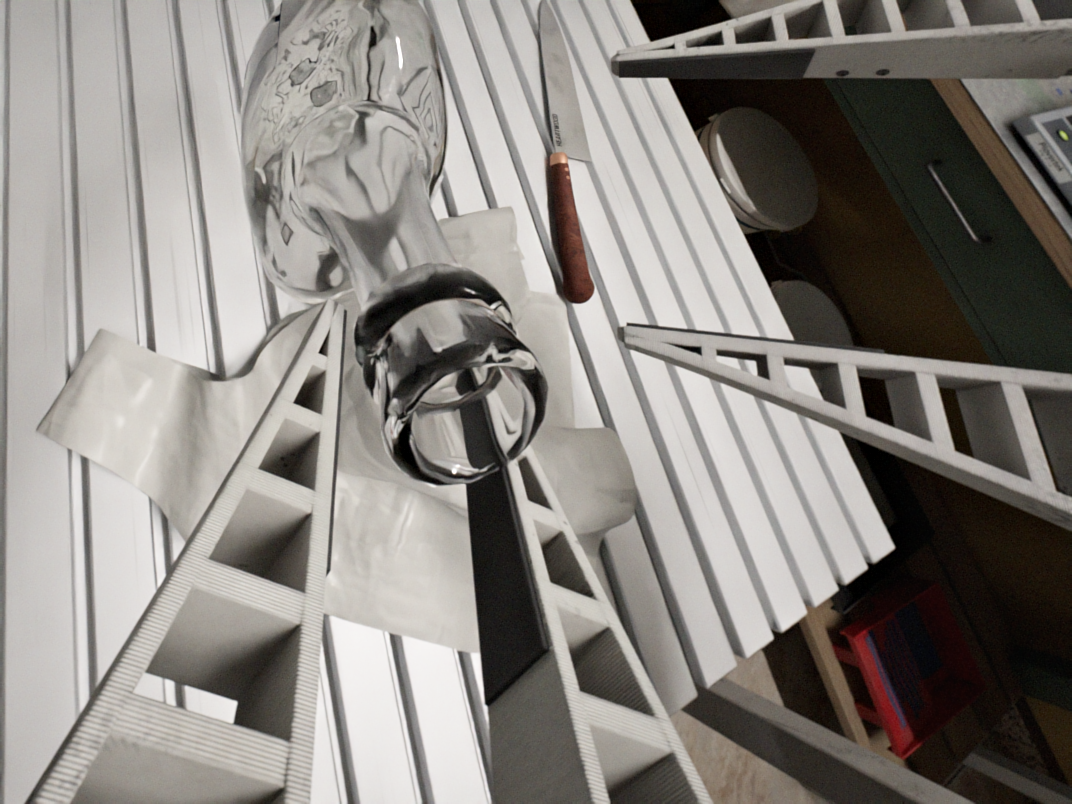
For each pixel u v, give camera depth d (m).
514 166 0.545
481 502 0.111
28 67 0.423
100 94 0.432
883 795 0.505
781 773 1.091
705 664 0.396
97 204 0.397
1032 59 0.157
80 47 0.443
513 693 0.085
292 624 0.069
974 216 0.815
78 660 0.303
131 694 0.056
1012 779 1.121
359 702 0.326
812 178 1.247
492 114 0.549
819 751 0.554
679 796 0.076
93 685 0.303
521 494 0.106
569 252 0.488
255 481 0.082
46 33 0.438
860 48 0.165
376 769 0.316
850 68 0.173
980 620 1.192
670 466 0.455
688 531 0.443
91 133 0.417
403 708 0.341
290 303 0.411
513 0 0.630
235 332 0.390
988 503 1.256
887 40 0.160
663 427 0.465
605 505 0.373
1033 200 0.735
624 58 0.189
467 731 0.337
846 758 0.538
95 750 0.052
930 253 0.867
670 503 0.439
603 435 0.401
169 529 0.333
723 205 0.599
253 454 0.086
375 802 0.310
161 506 0.329
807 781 0.560
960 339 1.281
